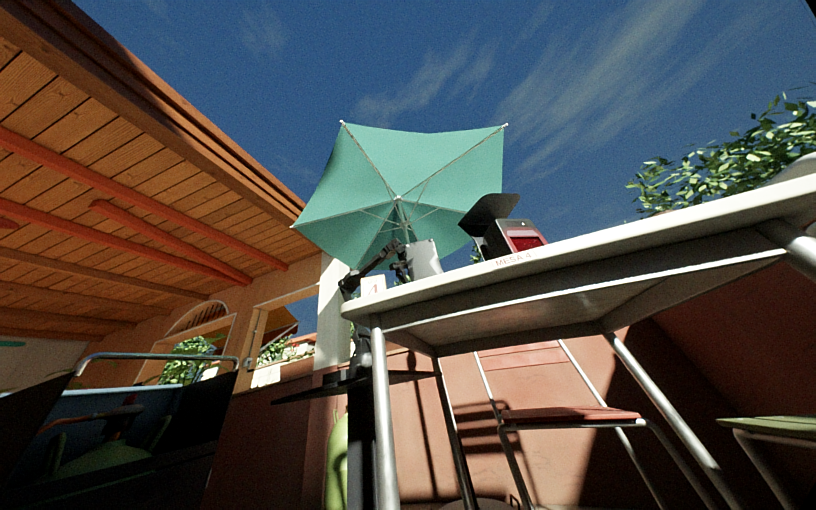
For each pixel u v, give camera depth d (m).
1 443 0.605
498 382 1.757
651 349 1.560
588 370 1.613
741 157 4.329
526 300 0.434
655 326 1.601
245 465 2.297
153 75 1.642
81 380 4.171
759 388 1.184
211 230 2.637
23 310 3.532
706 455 0.695
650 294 0.613
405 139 1.547
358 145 1.606
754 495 1.236
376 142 1.583
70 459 0.806
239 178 2.008
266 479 2.156
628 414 0.795
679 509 1.289
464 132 1.565
